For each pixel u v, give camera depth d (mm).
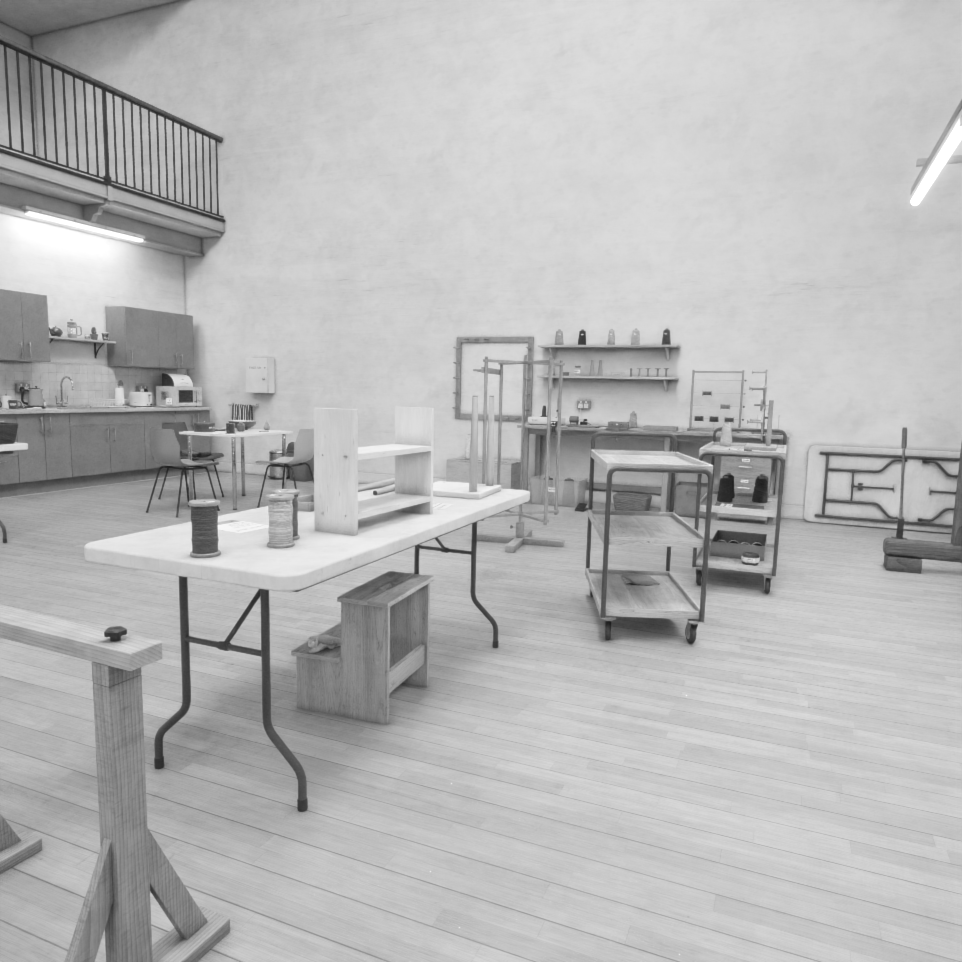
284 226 9313
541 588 4483
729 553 4797
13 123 10511
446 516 2687
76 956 1292
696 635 3669
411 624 2939
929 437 6784
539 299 8104
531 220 8040
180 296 10000
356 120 8746
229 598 4114
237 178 9516
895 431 6887
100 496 7694
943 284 6609
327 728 2571
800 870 1857
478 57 8072
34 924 1610
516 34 7879
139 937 1401
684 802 2156
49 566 4730
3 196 7377
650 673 3152
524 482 7882
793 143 6956
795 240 7041
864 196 6776
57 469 7869
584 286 7891
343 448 2276
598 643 3516
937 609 4233
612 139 7607
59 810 2040
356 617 2599
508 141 8044
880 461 6909
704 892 1766
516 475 8205
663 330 7617
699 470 3383
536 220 8018
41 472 7702
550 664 3229
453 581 4598
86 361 8742
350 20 8632
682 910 1703
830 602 4326
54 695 2787
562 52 7709
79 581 4391
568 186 7840
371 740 2491
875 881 1822
